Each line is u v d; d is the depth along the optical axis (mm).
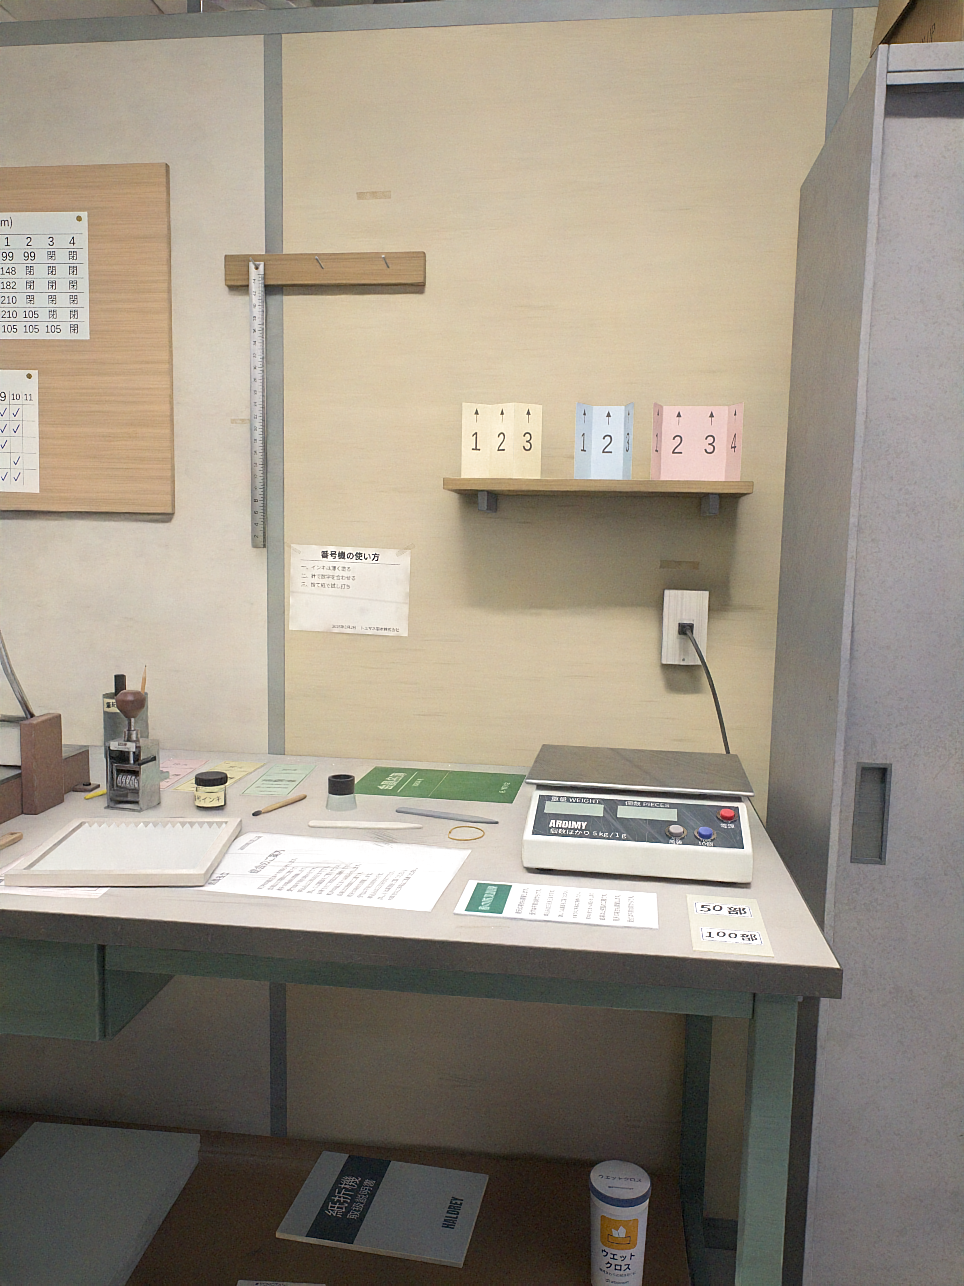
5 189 1668
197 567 1718
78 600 1753
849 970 1229
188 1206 1588
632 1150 1738
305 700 1720
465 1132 1774
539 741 1676
